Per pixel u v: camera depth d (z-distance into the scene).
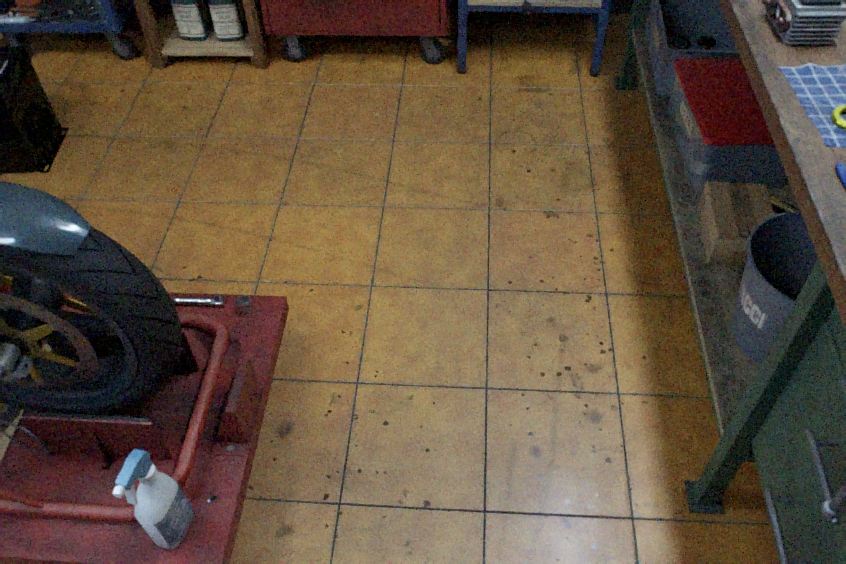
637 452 1.798
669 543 1.648
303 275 2.205
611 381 1.934
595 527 1.678
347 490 1.753
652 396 1.900
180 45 2.926
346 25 2.760
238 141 2.632
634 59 2.698
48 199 1.239
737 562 1.615
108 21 2.809
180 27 2.901
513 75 2.857
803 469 1.229
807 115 1.190
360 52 2.991
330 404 1.910
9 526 1.500
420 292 2.150
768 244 1.650
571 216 2.340
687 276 1.851
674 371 1.949
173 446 1.615
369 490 1.752
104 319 1.342
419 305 2.118
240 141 2.632
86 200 2.450
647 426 1.844
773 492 1.347
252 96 2.811
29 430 1.648
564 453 1.802
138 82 2.899
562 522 1.688
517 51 2.967
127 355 1.426
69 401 1.571
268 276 2.206
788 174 1.148
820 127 1.168
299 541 1.674
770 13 1.360
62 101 2.829
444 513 1.710
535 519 1.694
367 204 2.399
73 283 1.254
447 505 1.722
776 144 1.197
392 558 1.644
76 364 1.430
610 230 2.295
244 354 1.773
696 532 1.663
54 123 2.611
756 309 1.556
